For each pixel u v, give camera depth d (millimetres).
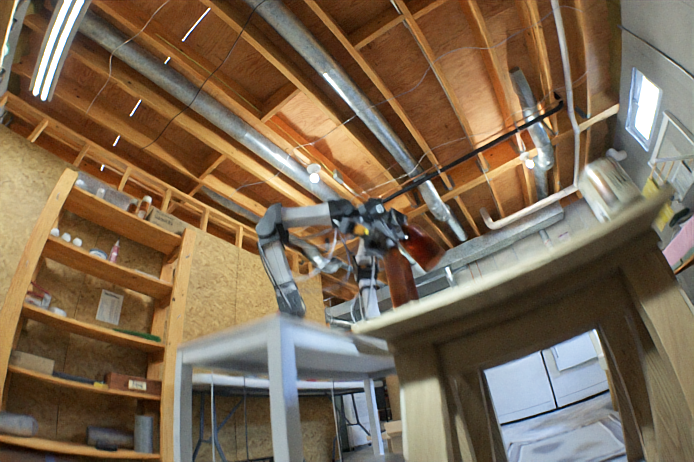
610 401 1468
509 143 2580
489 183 2804
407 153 2395
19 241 1089
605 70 1881
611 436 863
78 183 1340
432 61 1680
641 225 395
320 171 2416
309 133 2353
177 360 607
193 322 1936
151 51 1527
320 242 3467
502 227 3501
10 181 1110
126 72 1511
